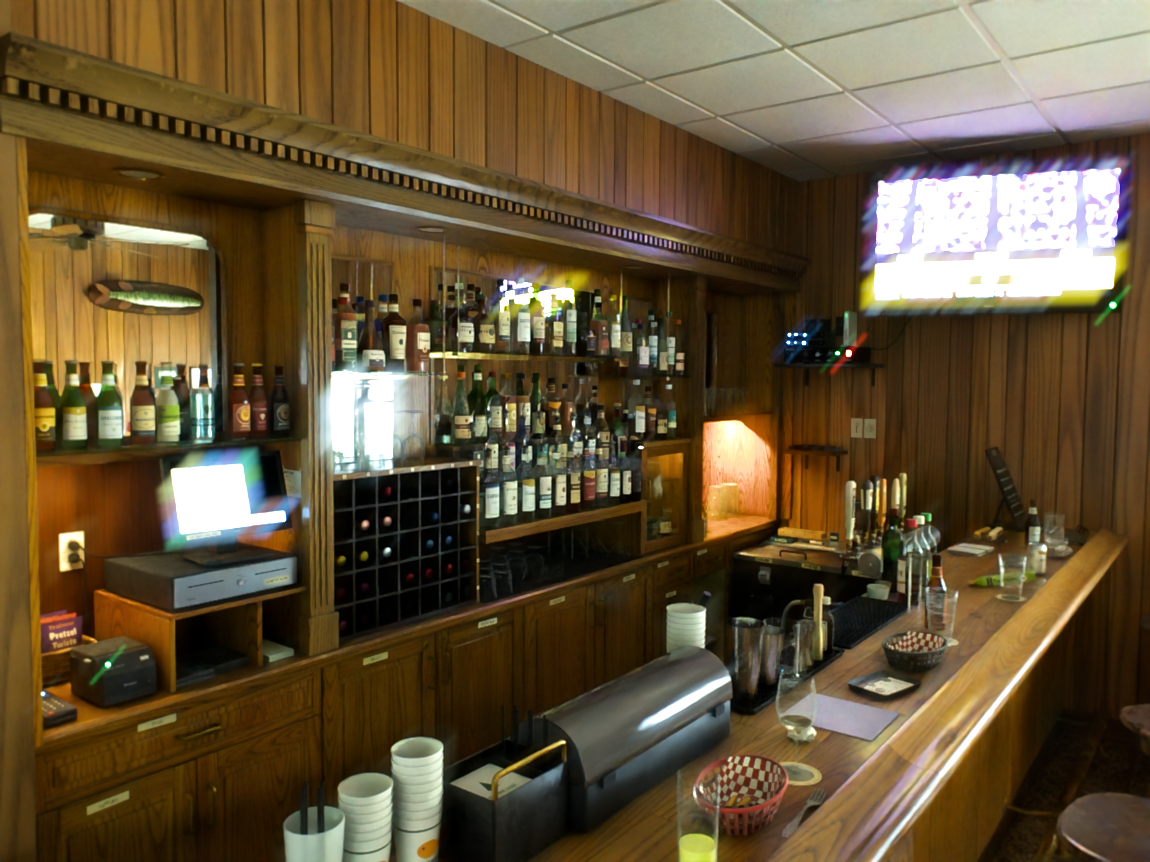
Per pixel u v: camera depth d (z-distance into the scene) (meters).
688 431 4.677
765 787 1.614
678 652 1.985
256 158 2.442
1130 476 4.412
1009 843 3.511
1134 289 4.369
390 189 2.823
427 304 3.480
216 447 2.792
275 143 2.466
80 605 2.751
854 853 1.434
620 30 3.074
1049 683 4.305
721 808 1.452
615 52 3.281
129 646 2.430
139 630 2.528
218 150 2.352
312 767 2.800
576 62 3.388
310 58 2.593
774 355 5.470
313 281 2.716
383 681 3.021
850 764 1.754
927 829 2.649
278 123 2.436
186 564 2.609
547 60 3.369
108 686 2.323
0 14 1.958
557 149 3.523
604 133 3.771
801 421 5.454
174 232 2.650
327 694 2.834
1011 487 4.640
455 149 3.075
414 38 2.907
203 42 2.331
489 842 1.332
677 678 1.995
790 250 5.338
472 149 3.142
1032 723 3.979
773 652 2.121
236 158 2.394
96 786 2.270
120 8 2.160
